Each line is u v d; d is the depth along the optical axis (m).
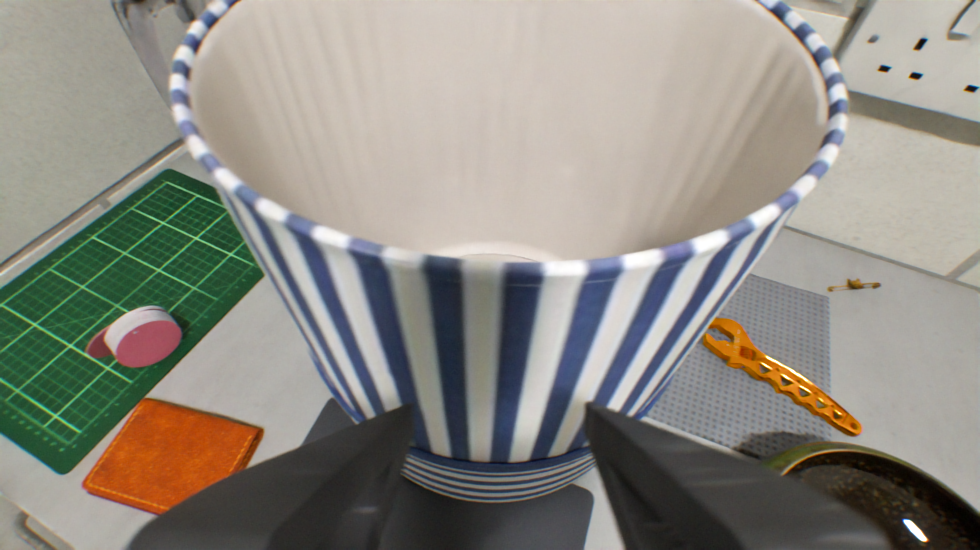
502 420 0.220
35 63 0.466
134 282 0.493
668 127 0.330
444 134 0.406
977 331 0.476
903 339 0.470
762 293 0.497
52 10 0.463
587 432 0.137
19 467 0.385
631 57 0.327
